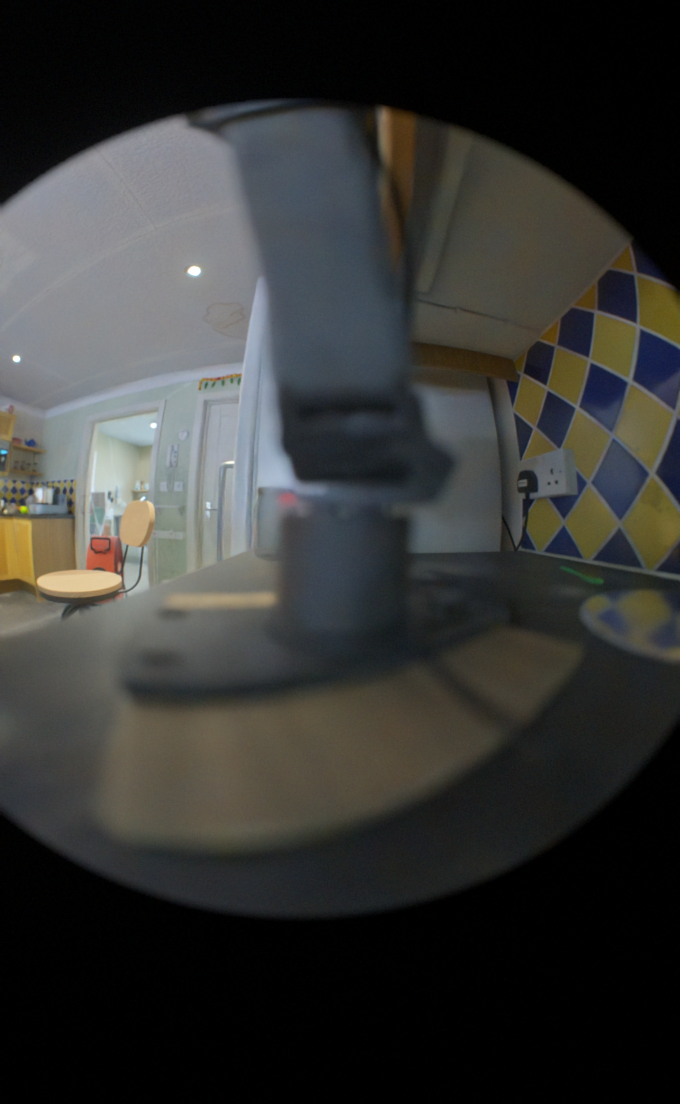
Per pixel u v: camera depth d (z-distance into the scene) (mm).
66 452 2413
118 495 4191
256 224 53
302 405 116
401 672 88
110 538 1811
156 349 1721
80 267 646
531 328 323
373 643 90
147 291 1046
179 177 288
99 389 2228
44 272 531
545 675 61
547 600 170
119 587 814
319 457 123
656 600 72
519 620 144
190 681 67
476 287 274
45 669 69
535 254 141
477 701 50
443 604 123
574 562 304
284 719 63
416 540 590
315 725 60
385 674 88
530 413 441
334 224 50
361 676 85
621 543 207
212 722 58
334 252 59
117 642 116
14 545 1754
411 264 88
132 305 1138
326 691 79
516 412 496
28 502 2124
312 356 89
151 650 81
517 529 530
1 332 786
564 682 62
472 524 573
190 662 78
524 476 427
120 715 61
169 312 1298
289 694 76
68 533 2245
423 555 497
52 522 2025
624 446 195
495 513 566
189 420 2202
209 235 713
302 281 70
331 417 114
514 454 538
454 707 60
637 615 73
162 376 2182
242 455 646
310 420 116
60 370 1650
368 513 95
